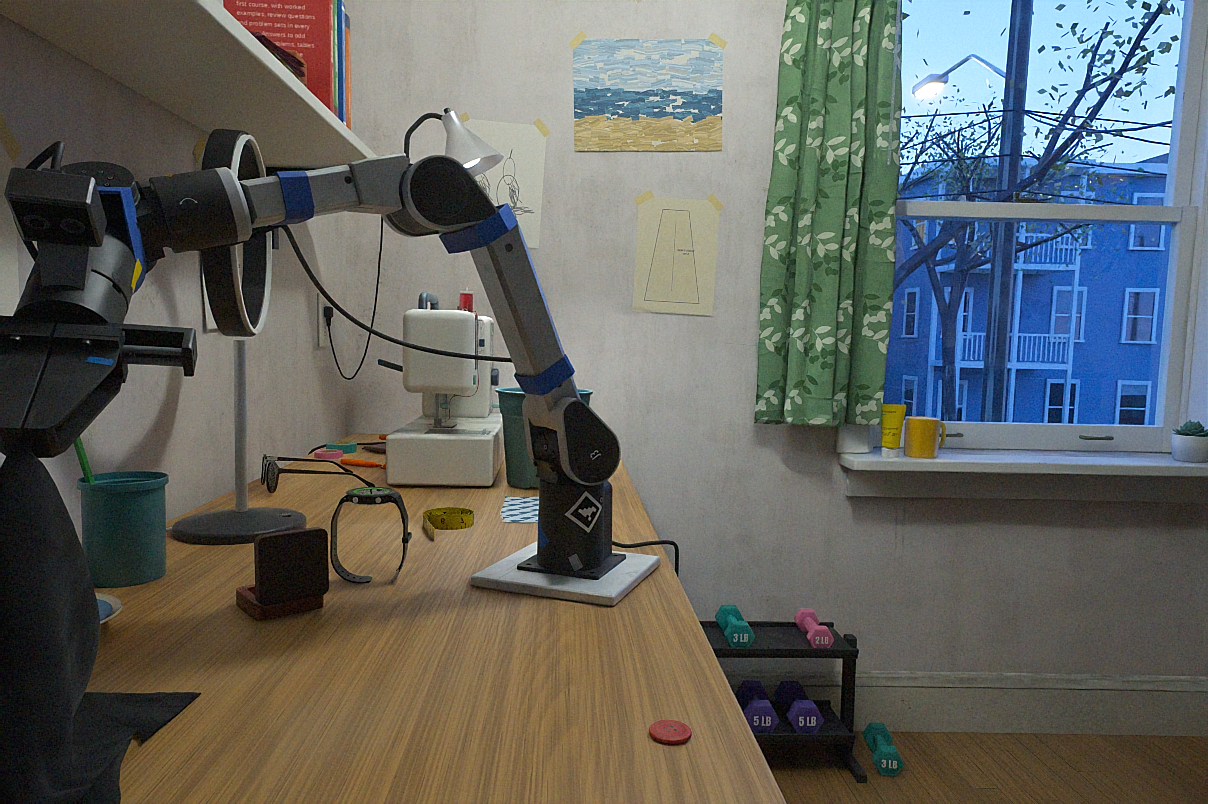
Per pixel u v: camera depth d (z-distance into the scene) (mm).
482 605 759
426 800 445
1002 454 2122
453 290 1998
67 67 878
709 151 2003
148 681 587
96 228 520
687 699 573
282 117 1103
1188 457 2061
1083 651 2159
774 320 1975
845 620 2119
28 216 501
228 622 704
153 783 459
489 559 913
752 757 498
